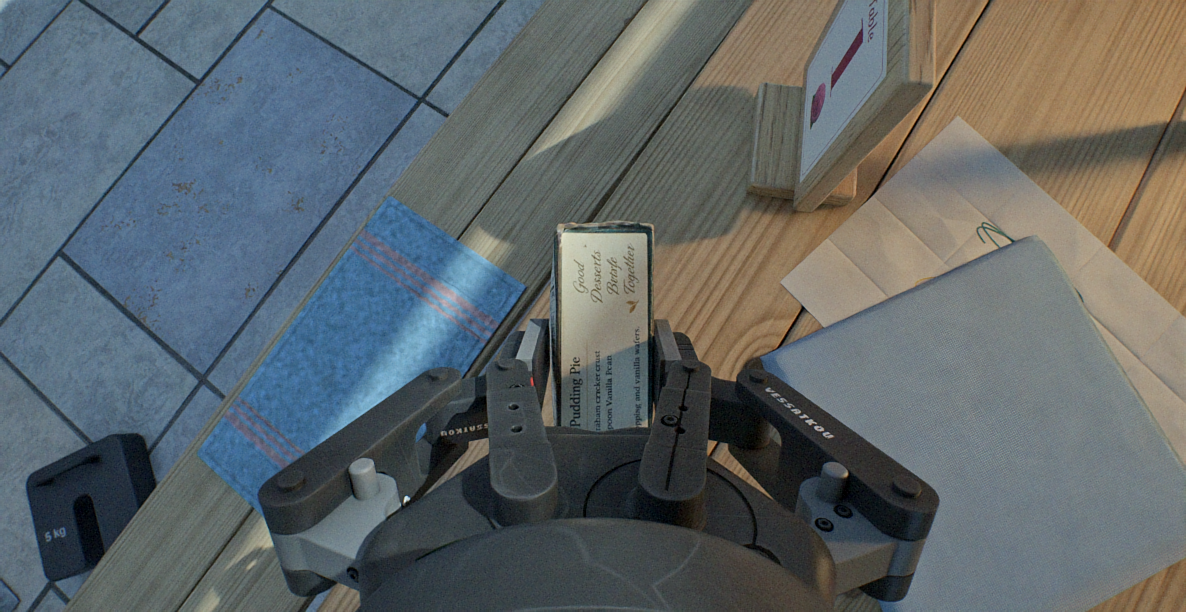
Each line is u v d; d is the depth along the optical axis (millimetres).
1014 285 277
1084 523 250
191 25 1275
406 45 1218
